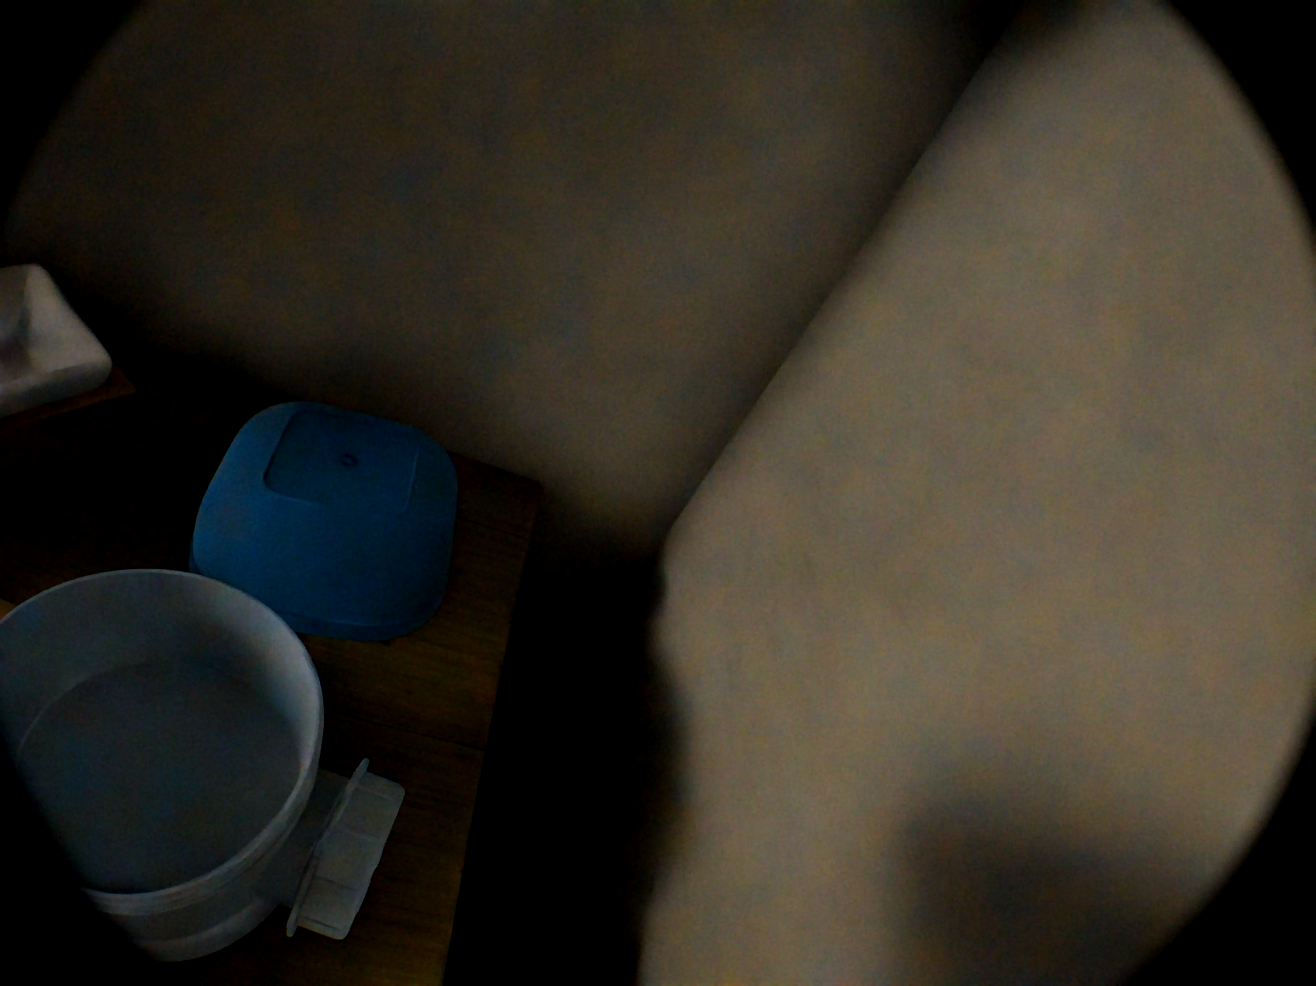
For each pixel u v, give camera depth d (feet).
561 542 1.214
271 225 0.825
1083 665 0.366
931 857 0.414
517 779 1.627
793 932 0.508
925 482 0.570
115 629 0.518
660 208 0.823
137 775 0.493
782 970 0.499
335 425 0.793
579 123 0.755
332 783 0.500
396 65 0.706
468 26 0.683
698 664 0.875
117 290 0.873
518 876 1.312
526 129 0.759
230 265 0.858
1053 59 0.573
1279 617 0.266
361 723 0.674
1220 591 0.302
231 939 0.456
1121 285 0.429
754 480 0.915
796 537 0.749
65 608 0.462
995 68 0.671
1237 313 0.335
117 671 0.547
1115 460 0.393
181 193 0.789
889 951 0.411
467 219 0.829
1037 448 0.460
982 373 0.546
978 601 0.465
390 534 0.713
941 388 0.593
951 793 0.422
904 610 0.537
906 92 0.728
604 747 1.106
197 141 0.747
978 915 0.362
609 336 0.939
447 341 0.943
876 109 0.742
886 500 0.614
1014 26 0.656
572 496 1.139
